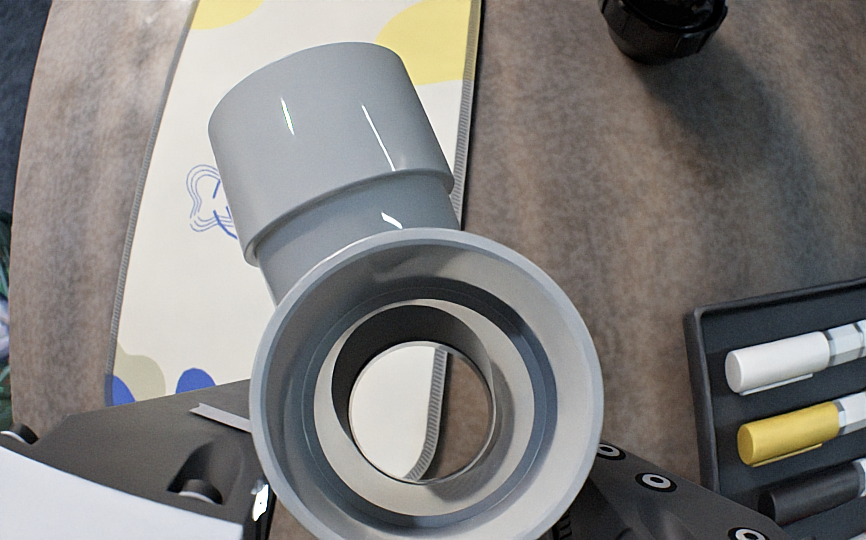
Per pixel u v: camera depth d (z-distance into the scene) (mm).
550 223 247
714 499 97
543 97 258
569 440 89
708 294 239
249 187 116
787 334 231
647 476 104
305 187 111
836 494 199
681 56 234
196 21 271
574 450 84
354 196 112
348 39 264
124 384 237
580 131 254
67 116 269
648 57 248
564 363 93
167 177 254
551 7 267
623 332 238
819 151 249
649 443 229
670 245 243
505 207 249
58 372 243
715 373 230
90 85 271
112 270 251
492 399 169
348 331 116
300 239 114
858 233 241
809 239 241
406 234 86
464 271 99
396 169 114
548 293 85
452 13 264
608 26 254
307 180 111
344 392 164
